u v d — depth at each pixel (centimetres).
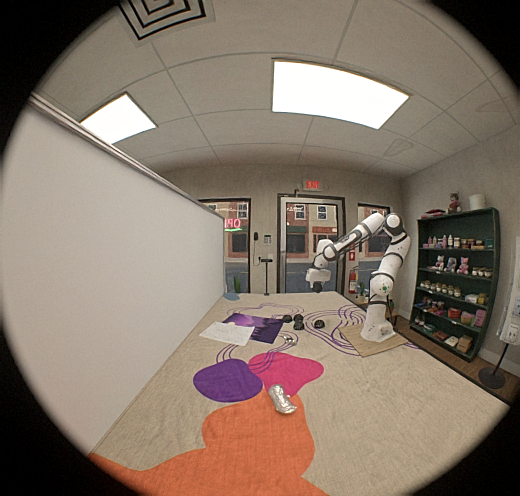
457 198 119.8
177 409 28.5
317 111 119.3
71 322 15.3
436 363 37.3
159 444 13.4
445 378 27.0
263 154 210.0
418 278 187.3
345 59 59.0
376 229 79.3
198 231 103.8
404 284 242.3
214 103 106.9
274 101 109.4
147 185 48.5
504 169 47.8
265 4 23.3
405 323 205.7
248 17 31.7
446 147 113.2
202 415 29.0
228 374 51.7
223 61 64.1
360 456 13.5
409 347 56.1
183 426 22.7
